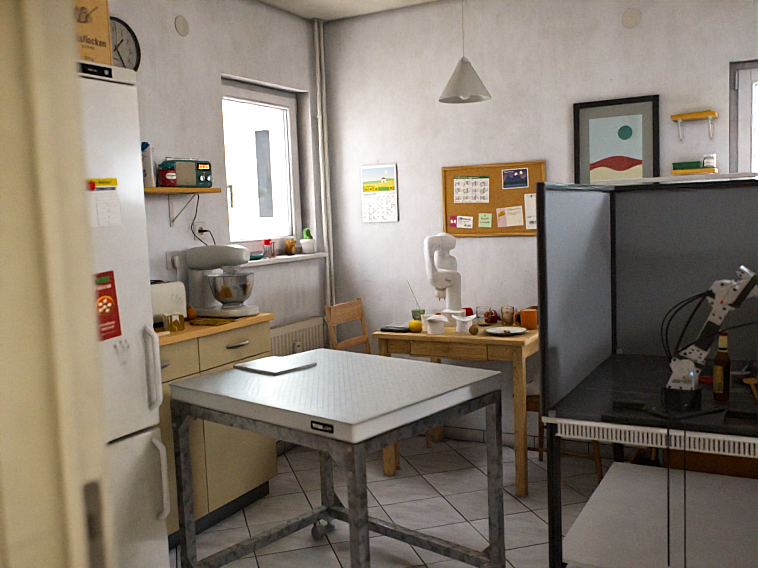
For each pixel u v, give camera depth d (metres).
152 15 3.352
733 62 3.515
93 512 0.792
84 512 0.782
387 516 3.300
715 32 3.495
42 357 0.737
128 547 2.386
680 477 3.011
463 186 4.174
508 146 4.036
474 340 3.469
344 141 4.532
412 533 2.857
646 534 2.507
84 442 0.782
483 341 3.448
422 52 4.225
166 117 3.434
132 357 2.393
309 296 4.479
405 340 3.687
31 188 0.724
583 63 3.801
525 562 2.822
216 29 3.728
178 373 2.990
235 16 3.855
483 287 4.189
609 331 3.169
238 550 2.788
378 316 4.540
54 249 0.734
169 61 3.447
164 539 2.525
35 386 0.730
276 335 4.019
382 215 4.445
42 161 0.721
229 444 3.269
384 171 4.410
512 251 4.085
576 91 3.832
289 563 2.891
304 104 4.480
